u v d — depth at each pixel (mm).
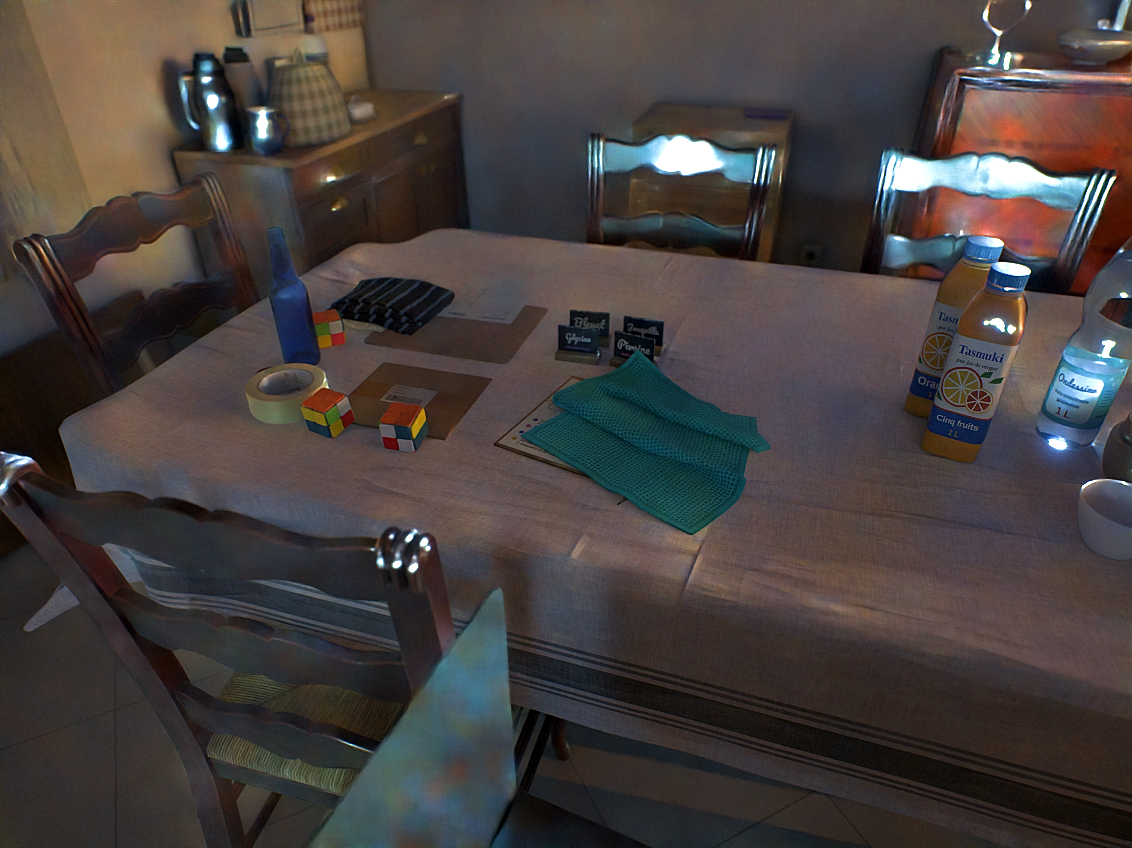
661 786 1430
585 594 829
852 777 875
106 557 806
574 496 951
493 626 582
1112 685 683
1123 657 720
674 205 2799
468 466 1008
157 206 1457
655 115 2793
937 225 2511
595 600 831
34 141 1890
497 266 1614
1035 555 862
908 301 1432
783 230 3125
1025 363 1248
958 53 2504
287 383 1169
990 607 783
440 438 1063
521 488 965
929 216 2503
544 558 824
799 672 799
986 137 2337
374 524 874
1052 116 2256
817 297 1460
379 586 650
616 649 882
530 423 1090
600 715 961
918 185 1724
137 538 681
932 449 1024
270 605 1060
